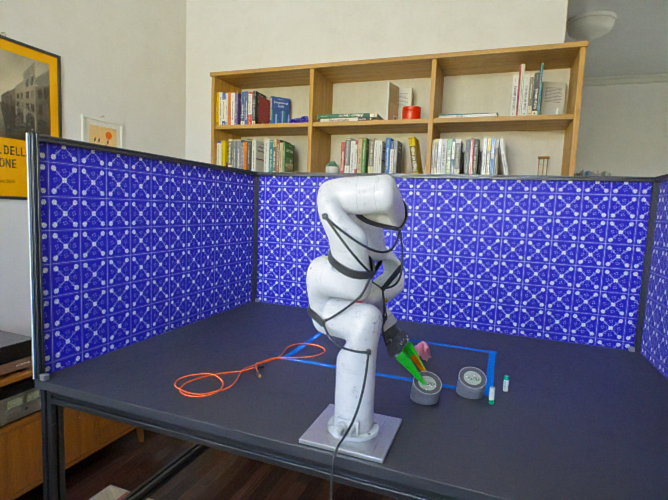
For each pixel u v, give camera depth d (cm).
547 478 90.6
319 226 226.4
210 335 177.9
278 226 234.8
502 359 163.4
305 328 193.7
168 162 173.9
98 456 225.6
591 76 511.4
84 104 235.6
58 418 131.7
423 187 206.0
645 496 86.0
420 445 101.3
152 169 166.2
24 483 174.6
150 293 170.0
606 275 182.3
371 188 92.4
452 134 244.3
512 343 184.2
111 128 252.0
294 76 255.2
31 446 176.2
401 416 115.1
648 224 175.1
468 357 164.1
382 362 154.9
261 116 259.6
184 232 185.9
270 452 102.8
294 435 103.4
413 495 91.5
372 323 98.2
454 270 204.0
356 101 262.6
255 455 104.3
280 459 102.4
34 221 123.5
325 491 205.4
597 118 521.2
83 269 141.5
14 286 208.4
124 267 157.1
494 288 198.4
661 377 151.6
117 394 121.0
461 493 86.5
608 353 176.0
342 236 92.1
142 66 270.7
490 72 233.1
